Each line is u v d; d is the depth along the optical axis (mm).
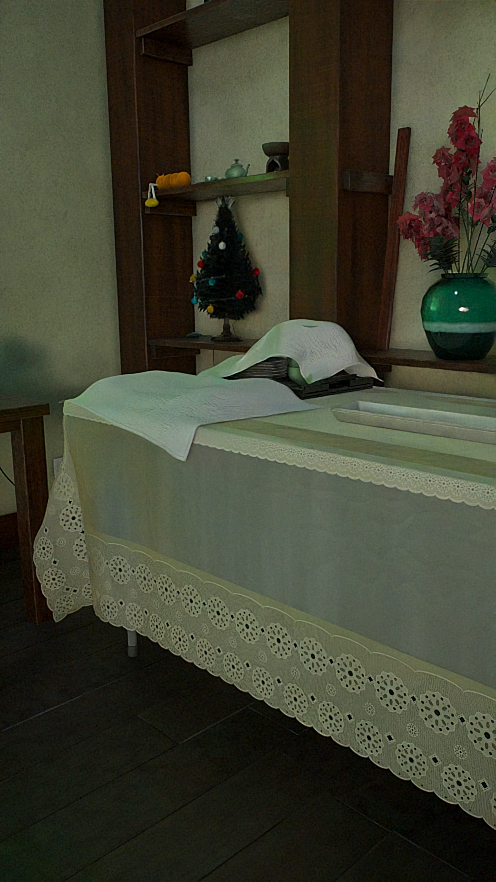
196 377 2131
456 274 2150
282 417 1781
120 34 2983
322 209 2394
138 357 3233
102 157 3134
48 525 2120
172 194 2945
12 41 2803
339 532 1414
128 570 1967
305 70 2357
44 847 1440
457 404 1931
